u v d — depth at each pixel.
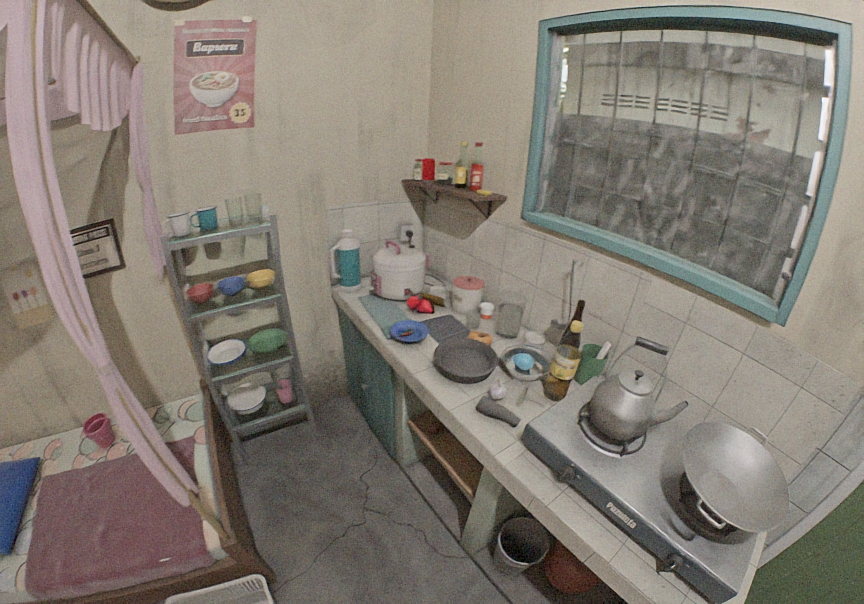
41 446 0.865
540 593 0.973
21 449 0.798
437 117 1.504
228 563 0.817
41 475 0.748
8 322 0.735
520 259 1.309
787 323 0.530
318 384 1.914
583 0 0.714
